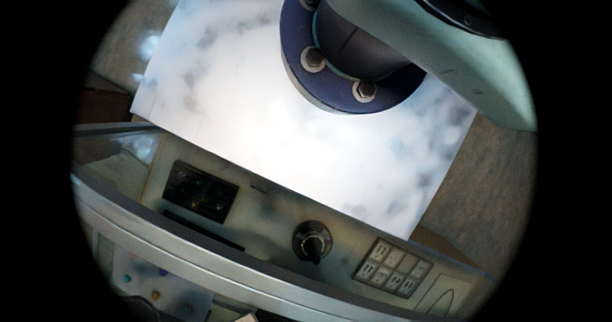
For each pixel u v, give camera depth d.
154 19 0.967
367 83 0.194
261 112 0.246
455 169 1.274
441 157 0.278
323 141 0.259
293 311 0.241
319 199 0.271
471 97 0.102
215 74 0.234
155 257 0.213
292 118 0.251
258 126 0.249
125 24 0.948
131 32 0.962
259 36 0.232
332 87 0.205
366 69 0.169
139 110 0.231
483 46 0.072
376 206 0.281
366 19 0.089
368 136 0.263
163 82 0.229
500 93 0.084
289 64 0.198
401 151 0.271
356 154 0.266
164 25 0.979
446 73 0.096
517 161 1.326
